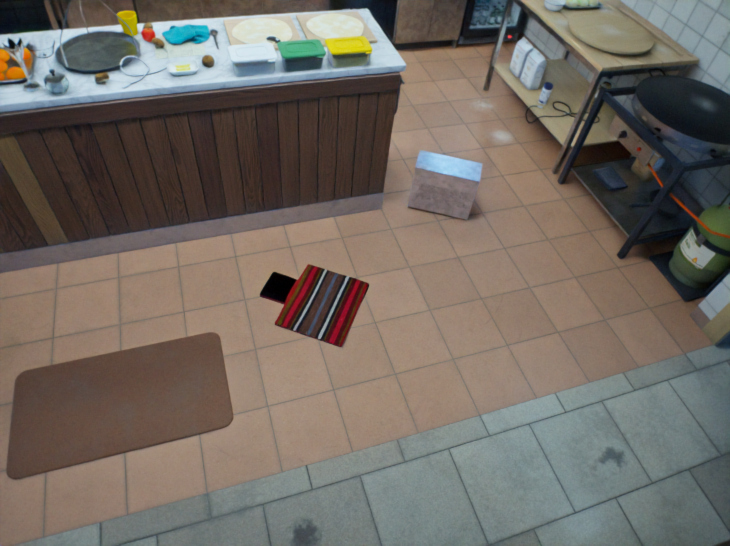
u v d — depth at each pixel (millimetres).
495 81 4199
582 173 3278
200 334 2444
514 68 3826
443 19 4241
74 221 2488
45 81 1991
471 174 2899
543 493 2104
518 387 2412
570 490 2121
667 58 2988
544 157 3587
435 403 2325
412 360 2458
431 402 2327
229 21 2522
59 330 2397
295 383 2330
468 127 3740
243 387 2296
